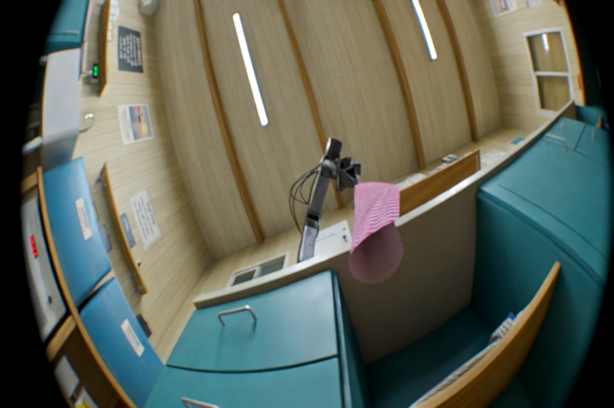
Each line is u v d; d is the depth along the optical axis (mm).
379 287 583
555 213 193
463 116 2074
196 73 1967
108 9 608
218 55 1933
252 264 1969
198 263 2200
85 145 707
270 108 2101
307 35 1916
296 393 267
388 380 573
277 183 2289
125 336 598
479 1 1484
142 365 636
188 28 1805
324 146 2090
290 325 420
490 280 468
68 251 313
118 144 1172
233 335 441
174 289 1644
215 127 2133
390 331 632
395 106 2087
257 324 456
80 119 615
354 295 588
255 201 2336
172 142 2148
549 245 186
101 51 730
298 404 247
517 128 1682
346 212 2113
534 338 196
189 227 2207
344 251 555
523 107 1441
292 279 574
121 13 943
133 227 1273
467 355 461
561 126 348
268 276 599
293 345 366
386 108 2096
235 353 384
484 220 483
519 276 308
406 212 1444
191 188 2298
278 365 331
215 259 2518
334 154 829
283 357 346
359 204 496
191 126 2118
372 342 642
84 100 639
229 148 2085
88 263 465
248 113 2108
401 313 613
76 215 419
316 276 546
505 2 998
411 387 502
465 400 194
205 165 2233
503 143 1607
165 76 1937
